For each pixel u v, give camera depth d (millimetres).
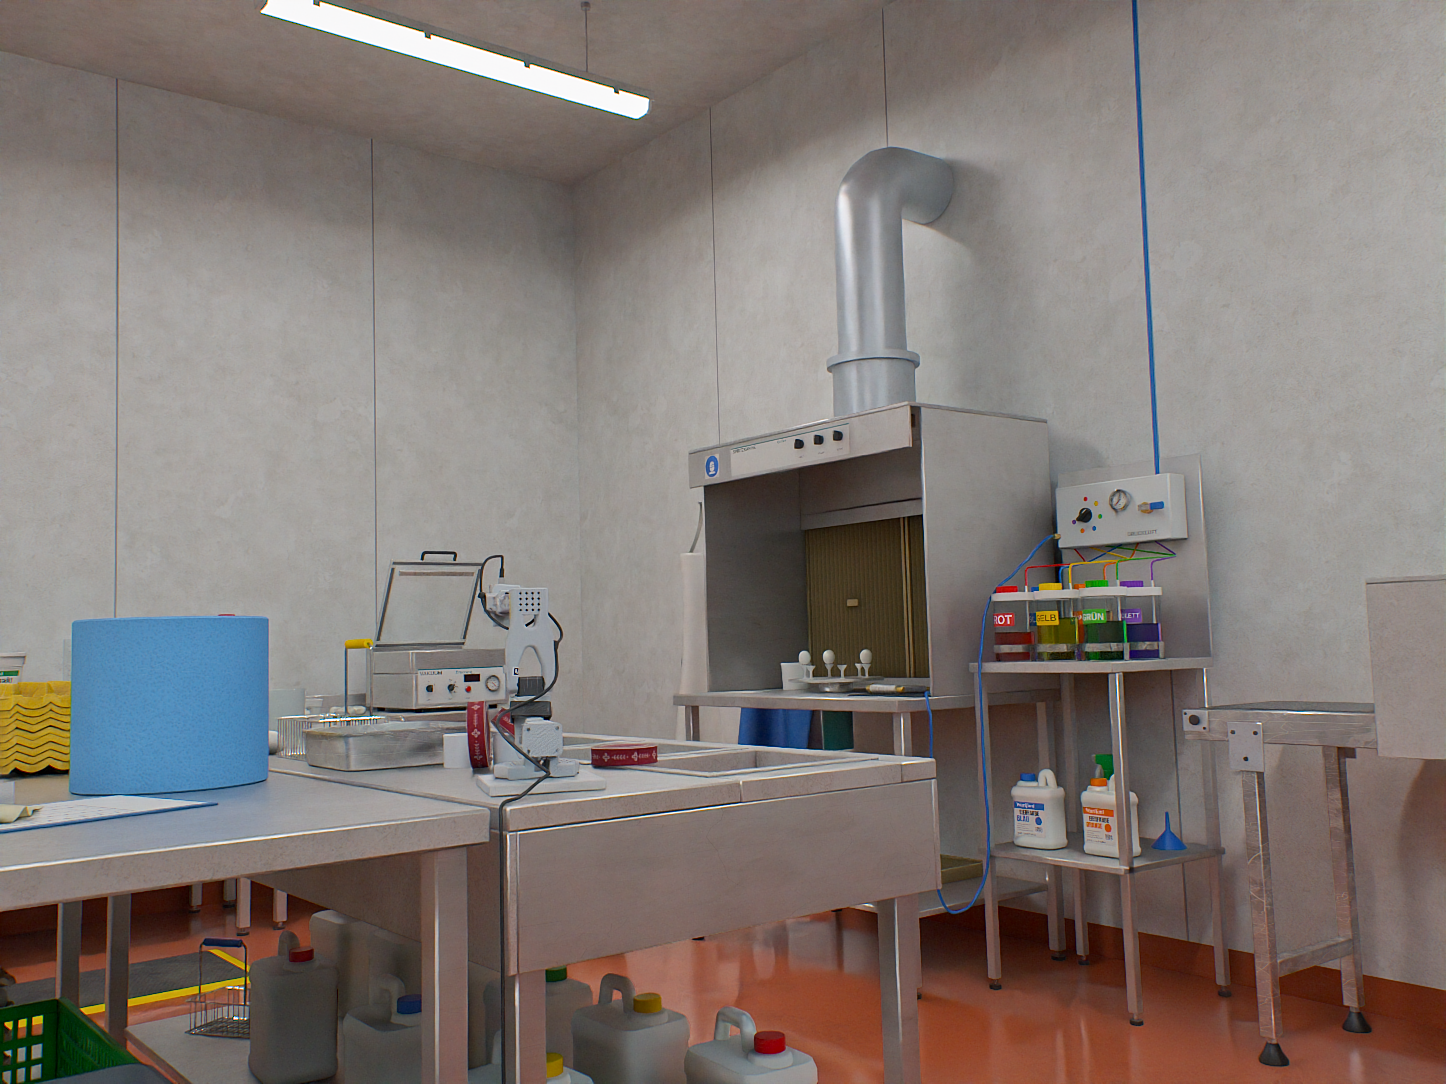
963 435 4137
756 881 1704
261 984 2541
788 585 5131
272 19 5212
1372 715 3034
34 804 1692
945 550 4041
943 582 4023
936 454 4052
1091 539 4136
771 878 1720
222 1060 2685
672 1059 2109
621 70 5730
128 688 1766
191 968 4462
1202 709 3374
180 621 1787
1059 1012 3669
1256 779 3254
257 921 5264
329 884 1903
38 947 4948
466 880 1475
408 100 5987
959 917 4784
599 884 1557
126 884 1239
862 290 4632
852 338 4641
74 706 1808
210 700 1801
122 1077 1761
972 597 4100
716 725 5900
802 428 4378
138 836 1345
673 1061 2110
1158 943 4134
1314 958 3344
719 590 4915
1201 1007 3693
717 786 1678
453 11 5175
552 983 2321
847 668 4985
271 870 1322
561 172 6925
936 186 4842
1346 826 3499
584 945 1538
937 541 4022
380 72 5696
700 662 5894
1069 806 4236
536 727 1656
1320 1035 3426
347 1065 2214
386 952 2778
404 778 1865
